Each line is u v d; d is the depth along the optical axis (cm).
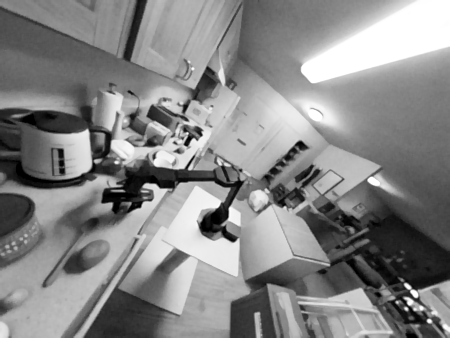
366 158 231.8
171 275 95.2
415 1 44.8
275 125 316.8
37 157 28.0
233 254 61.9
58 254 25.2
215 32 67.3
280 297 82.0
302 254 106.1
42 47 33.0
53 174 31.6
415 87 72.5
